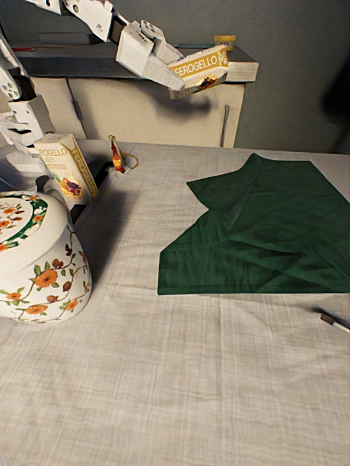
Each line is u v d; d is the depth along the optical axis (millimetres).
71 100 569
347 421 148
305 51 841
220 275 232
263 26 800
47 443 139
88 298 198
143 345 182
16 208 133
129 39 248
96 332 189
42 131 340
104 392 158
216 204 307
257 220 299
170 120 581
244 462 133
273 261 247
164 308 206
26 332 188
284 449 138
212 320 198
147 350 179
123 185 362
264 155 452
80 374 166
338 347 182
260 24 797
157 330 191
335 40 808
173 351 179
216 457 135
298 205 325
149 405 153
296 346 183
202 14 793
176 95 333
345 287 223
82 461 133
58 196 197
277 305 209
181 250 257
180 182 371
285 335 189
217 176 384
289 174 393
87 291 186
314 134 1076
